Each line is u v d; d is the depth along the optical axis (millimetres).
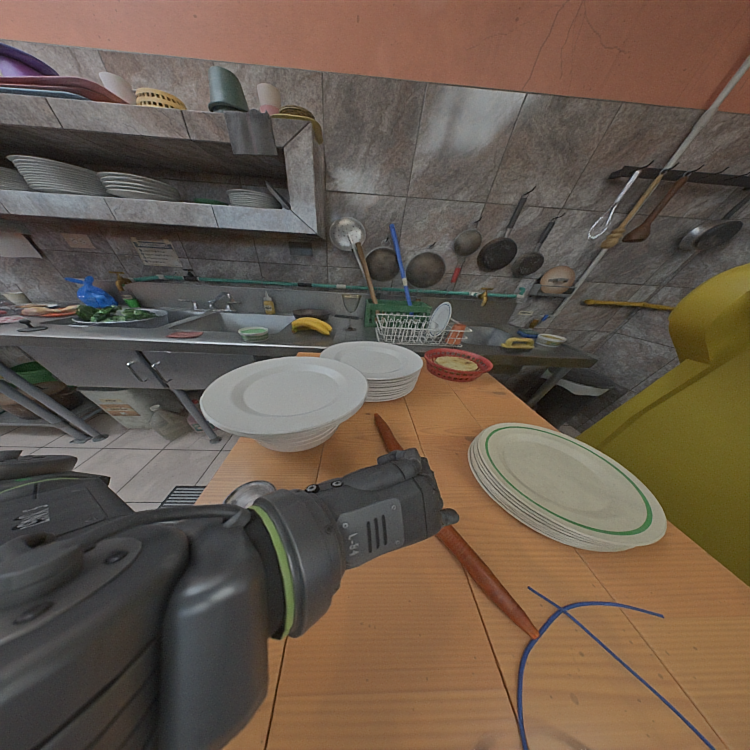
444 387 559
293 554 83
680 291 1106
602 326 1358
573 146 814
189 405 1046
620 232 926
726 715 152
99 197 702
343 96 729
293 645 169
